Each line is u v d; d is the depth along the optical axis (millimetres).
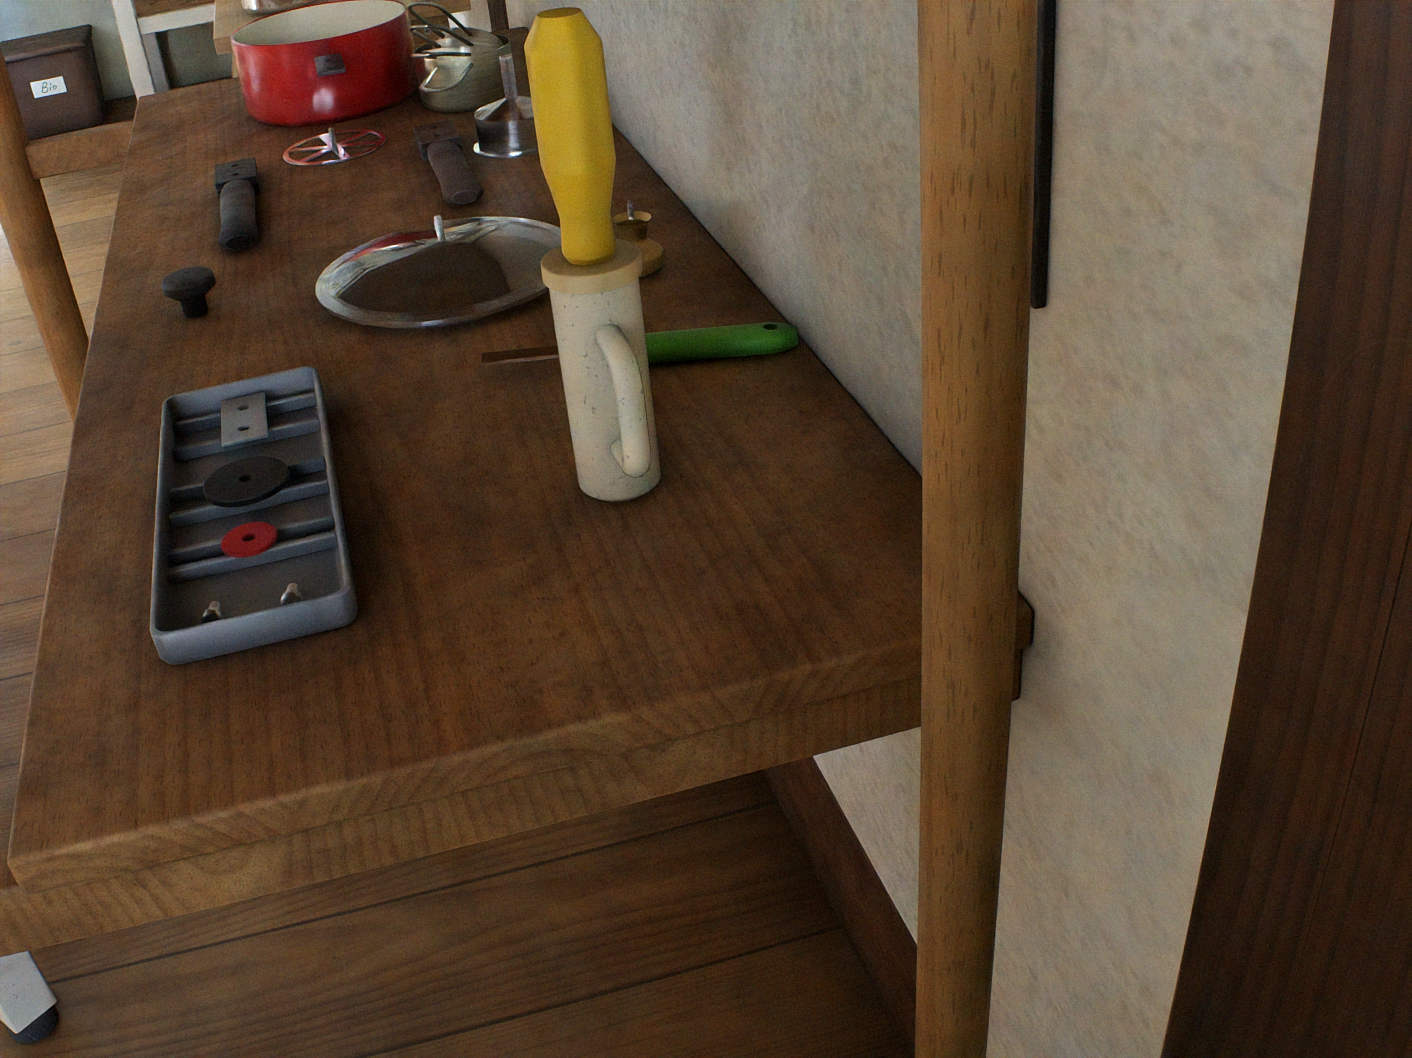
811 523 629
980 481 312
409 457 708
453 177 1014
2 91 1300
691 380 751
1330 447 355
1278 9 334
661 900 1054
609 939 1026
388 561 631
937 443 311
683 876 1073
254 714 549
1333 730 381
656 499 656
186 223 1034
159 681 571
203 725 546
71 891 513
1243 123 360
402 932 1046
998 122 266
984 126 267
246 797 510
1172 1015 518
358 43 1183
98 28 3099
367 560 634
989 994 424
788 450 683
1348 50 311
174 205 1073
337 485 676
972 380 298
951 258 285
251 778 518
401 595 609
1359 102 313
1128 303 441
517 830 559
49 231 1389
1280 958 433
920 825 386
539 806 556
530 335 814
